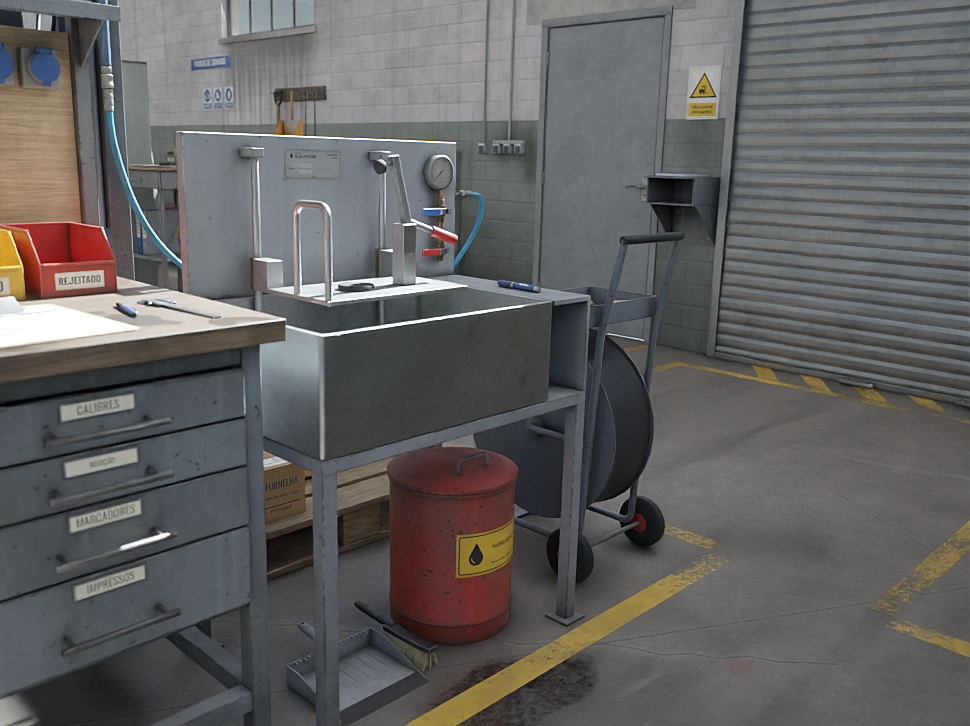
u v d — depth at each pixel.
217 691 1.982
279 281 1.954
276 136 2.006
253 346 1.553
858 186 4.773
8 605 1.311
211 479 1.521
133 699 1.946
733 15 5.190
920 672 2.126
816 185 4.933
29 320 1.446
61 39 1.884
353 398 1.677
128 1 10.365
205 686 1.999
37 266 1.670
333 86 7.905
